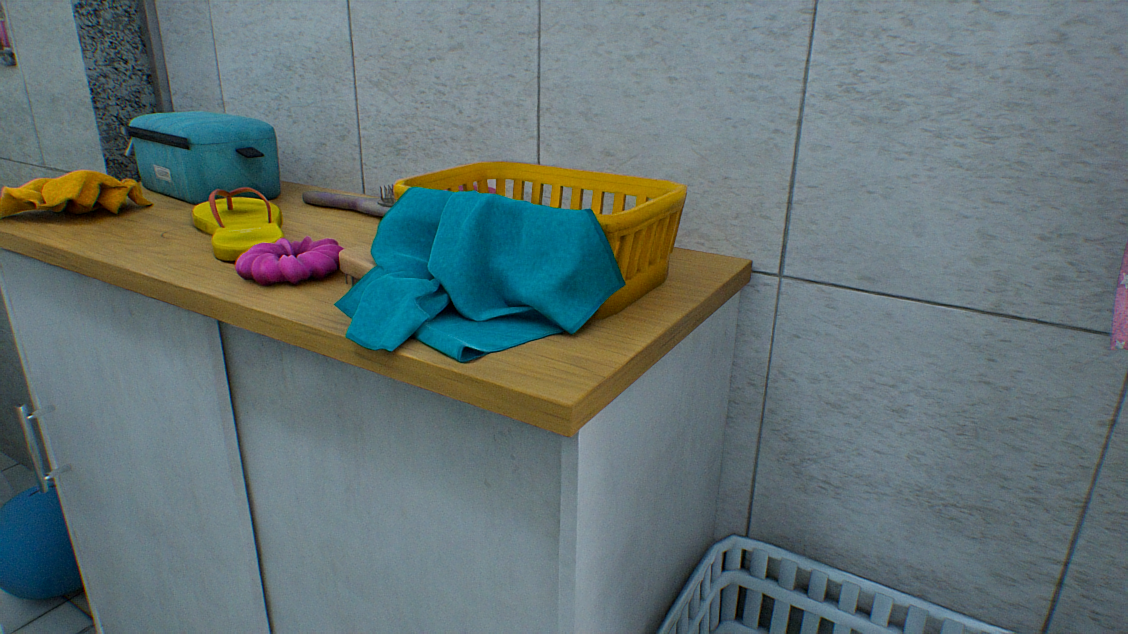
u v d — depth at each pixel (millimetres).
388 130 981
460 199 605
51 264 867
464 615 671
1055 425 656
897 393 723
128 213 916
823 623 848
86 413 943
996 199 628
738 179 744
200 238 811
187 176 932
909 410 722
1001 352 662
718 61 719
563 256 557
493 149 897
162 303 754
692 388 701
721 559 823
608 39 773
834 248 713
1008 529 705
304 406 707
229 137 924
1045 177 604
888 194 672
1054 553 689
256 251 677
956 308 672
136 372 833
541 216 570
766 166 725
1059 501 674
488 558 627
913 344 701
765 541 857
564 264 555
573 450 508
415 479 649
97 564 1089
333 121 1031
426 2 885
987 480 702
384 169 1006
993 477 698
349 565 751
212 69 1140
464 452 603
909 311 694
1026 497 688
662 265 676
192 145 909
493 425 575
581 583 558
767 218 740
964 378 686
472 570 644
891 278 693
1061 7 566
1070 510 671
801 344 761
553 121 839
